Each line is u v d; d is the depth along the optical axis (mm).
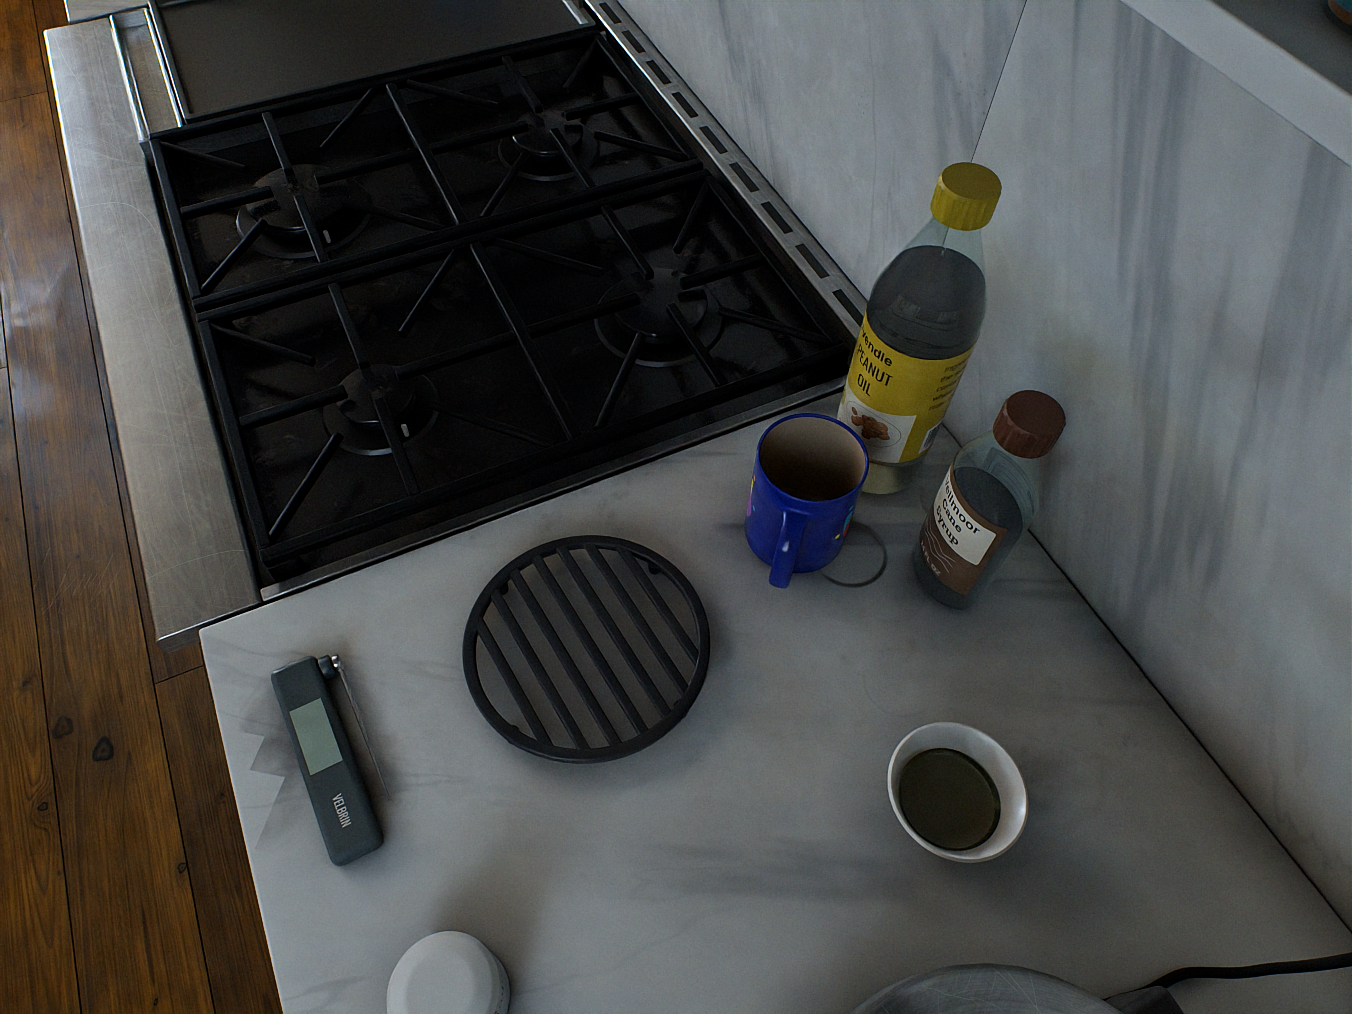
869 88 730
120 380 807
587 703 632
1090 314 601
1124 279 565
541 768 624
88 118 1016
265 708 642
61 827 1472
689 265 927
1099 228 568
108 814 1486
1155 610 644
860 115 754
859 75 736
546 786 617
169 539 719
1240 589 568
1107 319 589
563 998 548
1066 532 703
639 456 777
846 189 813
